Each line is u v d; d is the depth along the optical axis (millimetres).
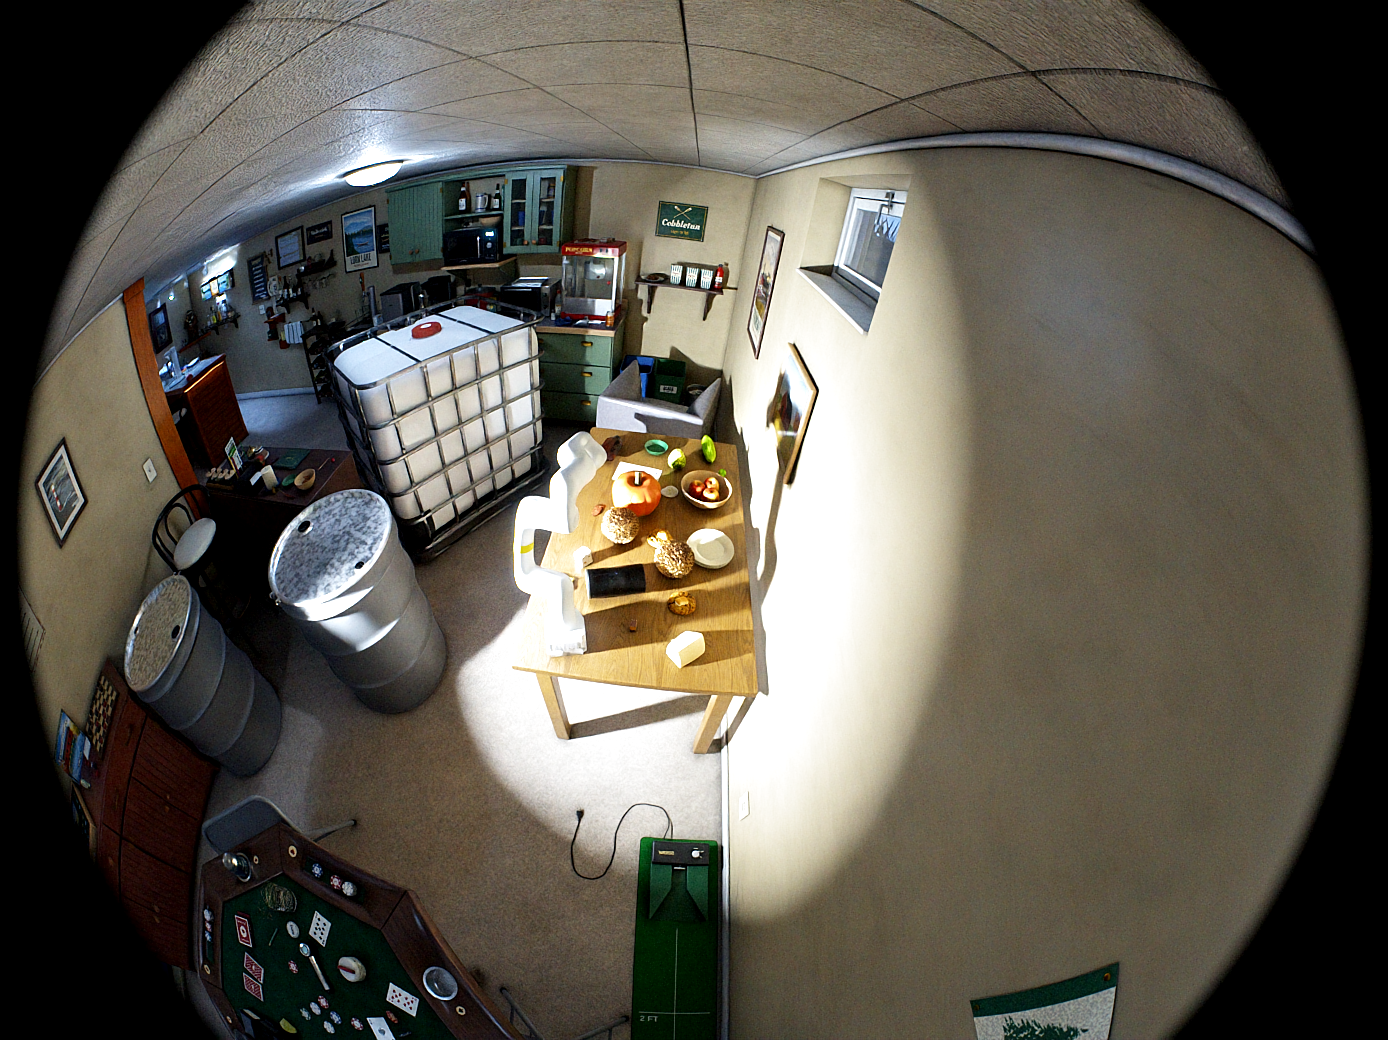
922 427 629
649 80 529
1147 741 180
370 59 187
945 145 448
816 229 1311
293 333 3050
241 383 3352
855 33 217
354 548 1308
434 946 589
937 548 568
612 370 3244
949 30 140
